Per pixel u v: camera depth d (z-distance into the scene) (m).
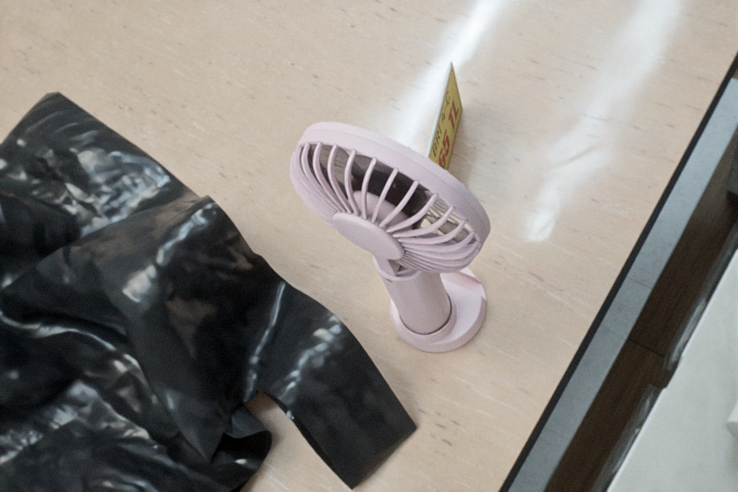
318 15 0.644
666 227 1.107
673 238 1.100
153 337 0.492
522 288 0.544
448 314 0.524
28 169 0.636
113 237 0.532
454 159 0.584
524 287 0.544
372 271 0.566
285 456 0.533
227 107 0.630
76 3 0.691
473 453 0.514
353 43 0.630
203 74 0.644
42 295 0.542
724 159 1.369
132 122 0.640
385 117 0.604
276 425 0.541
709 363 0.474
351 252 0.573
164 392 0.495
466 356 0.535
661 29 0.591
